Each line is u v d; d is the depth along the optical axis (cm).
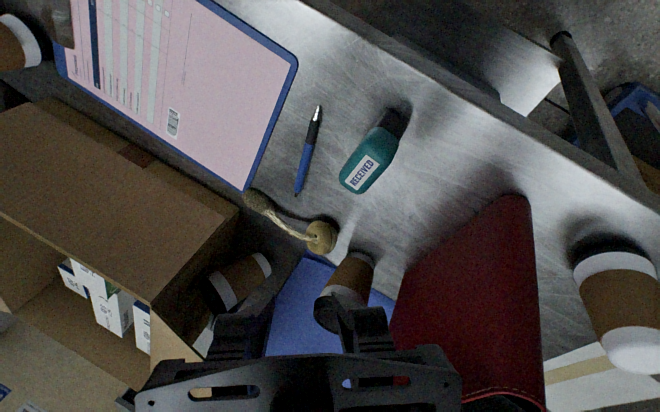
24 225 41.0
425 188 39.4
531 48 82.8
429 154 36.7
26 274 71.1
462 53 88.9
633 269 32.2
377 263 49.8
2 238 61.0
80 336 75.4
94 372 268.3
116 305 64.6
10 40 44.8
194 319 67.3
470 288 31.1
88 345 74.9
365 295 44.6
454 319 30.5
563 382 90.4
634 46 93.8
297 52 35.5
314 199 47.0
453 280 34.8
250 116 42.3
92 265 40.8
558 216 35.4
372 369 16.0
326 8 33.3
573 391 91.0
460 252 37.1
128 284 40.8
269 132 42.7
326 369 15.9
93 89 50.1
